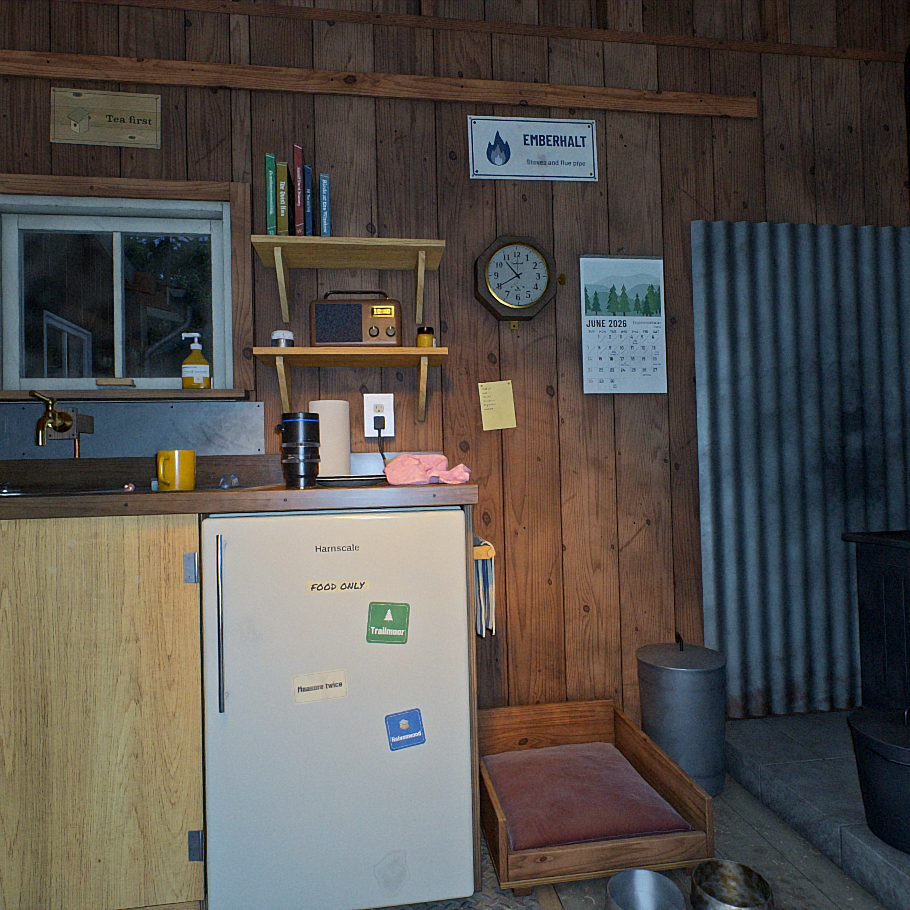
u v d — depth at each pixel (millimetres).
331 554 1242
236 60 1827
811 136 2078
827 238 2028
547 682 1909
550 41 1960
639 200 1988
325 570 1239
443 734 1263
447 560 1273
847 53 2104
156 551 1218
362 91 1856
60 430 1625
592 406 1950
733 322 1982
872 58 2117
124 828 1198
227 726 1207
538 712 1869
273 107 1838
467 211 1910
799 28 2185
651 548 1965
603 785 1549
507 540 1902
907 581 1544
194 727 1220
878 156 2110
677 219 2005
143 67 1772
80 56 1749
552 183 1951
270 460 1795
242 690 1212
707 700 1684
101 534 1205
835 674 2006
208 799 1200
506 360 1916
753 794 1698
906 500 2048
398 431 1865
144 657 1211
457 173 1909
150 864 1203
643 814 1449
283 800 1217
